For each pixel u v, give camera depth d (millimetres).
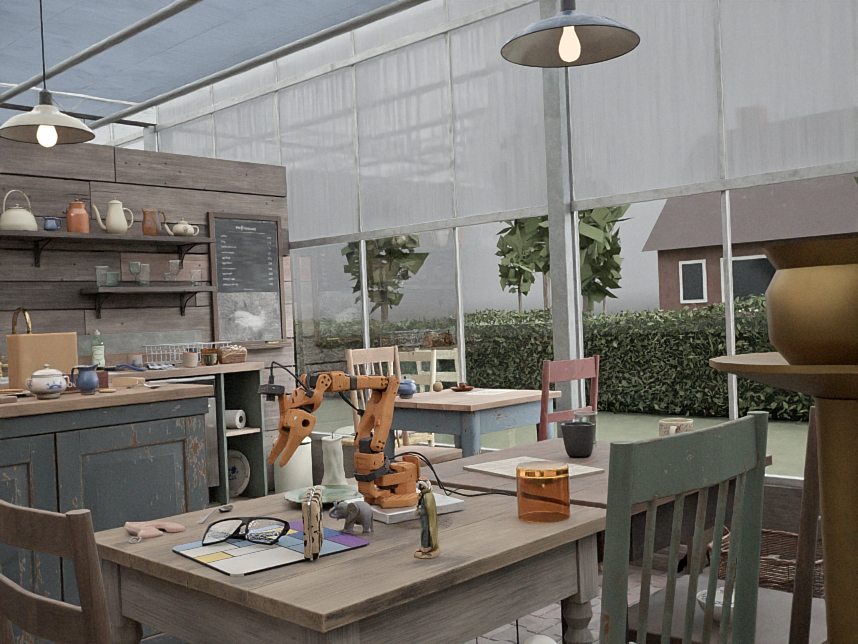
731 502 2130
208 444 4892
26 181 4782
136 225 5236
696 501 2004
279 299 5950
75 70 6126
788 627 1813
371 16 4511
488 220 4822
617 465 1033
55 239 4765
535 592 1504
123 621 1579
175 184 5426
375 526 1587
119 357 5117
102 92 6724
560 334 4450
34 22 5148
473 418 3713
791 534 3530
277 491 5676
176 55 5892
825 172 3591
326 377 1563
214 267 5580
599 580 3677
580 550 1592
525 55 2589
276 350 5946
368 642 1229
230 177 5713
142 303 5252
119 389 3004
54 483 2642
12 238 4624
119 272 5153
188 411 2966
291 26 5414
